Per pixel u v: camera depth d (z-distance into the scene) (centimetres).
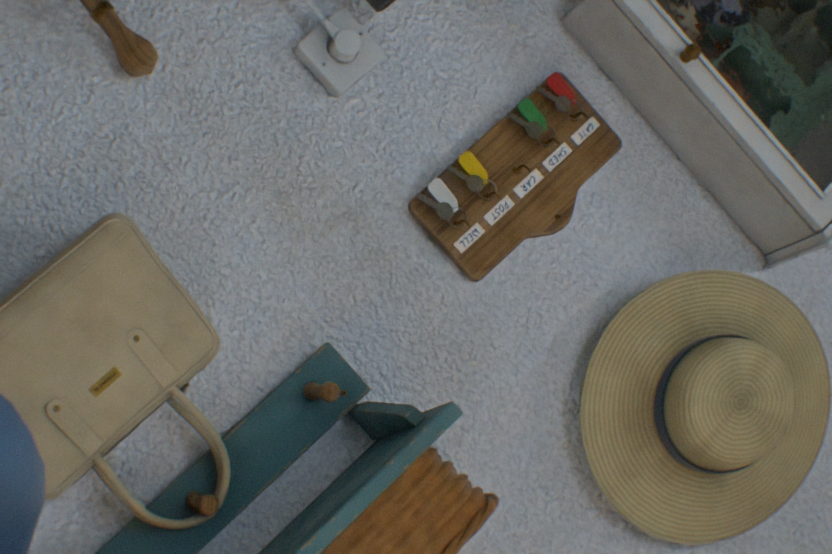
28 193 188.1
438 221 199.8
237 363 191.1
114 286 176.2
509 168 204.1
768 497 203.5
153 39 196.2
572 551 198.4
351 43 197.1
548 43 211.8
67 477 173.1
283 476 190.0
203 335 180.0
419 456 170.1
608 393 198.0
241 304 192.7
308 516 180.1
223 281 192.6
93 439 173.4
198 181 194.2
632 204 210.5
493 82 208.4
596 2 202.5
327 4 203.9
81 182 190.1
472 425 198.2
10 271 185.7
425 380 197.5
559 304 204.7
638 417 197.8
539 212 204.0
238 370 191.0
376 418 185.3
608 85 213.1
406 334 198.1
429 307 199.7
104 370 174.3
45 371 171.9
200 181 194.3
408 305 198.9
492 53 209.3
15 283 185.6
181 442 187.4
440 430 170.9
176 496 183.4
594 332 205.2
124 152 192.4
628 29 201.3
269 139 198.0
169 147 194.0
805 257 216.3
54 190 189.0
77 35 193.6
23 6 192.4
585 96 211.8
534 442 199.9
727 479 200.5
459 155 204.9
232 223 194.4
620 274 208.0
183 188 193.5
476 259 200.3
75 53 193.1
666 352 200.2
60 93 191.6
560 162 206.3
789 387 196.6
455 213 200.7
